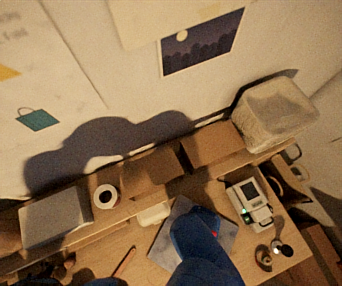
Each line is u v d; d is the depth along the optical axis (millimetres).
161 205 801
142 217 787
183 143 517
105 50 243
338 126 822
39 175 467
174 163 497
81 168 533
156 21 232
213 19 267
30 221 484
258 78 494
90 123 366
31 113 280
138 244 819
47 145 371
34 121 297
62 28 200
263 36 350
